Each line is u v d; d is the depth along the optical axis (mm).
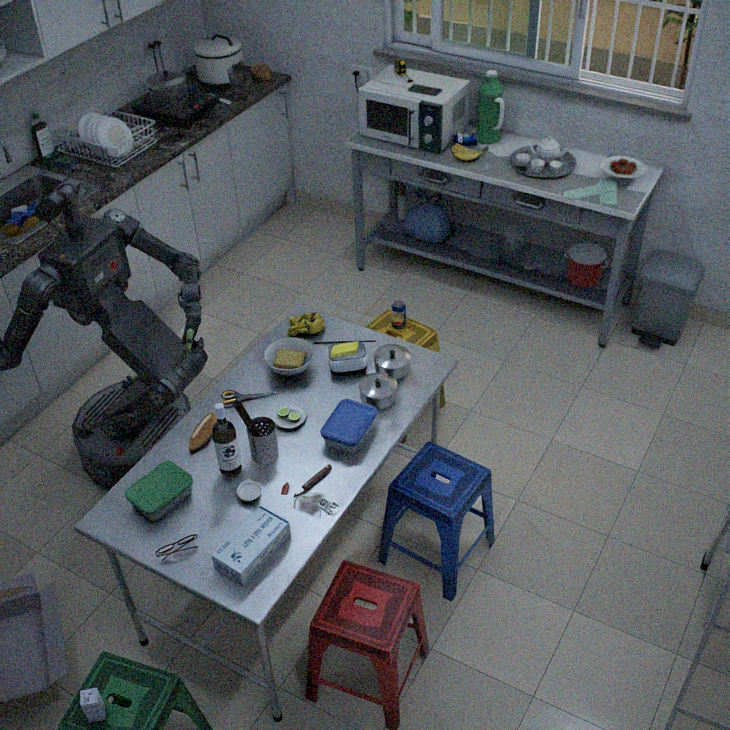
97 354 4417
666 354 4365
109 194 3996
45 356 4002
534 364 4337
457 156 4211
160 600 3366
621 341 4450
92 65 4419
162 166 4240
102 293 3295
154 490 2761
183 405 3821
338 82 4835
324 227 5321
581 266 4375
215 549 2658
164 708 2570
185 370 3397
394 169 4424
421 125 4241
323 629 2749
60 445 4005
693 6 4820
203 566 2612
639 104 4012
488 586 3377
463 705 3010
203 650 2967
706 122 3927
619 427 3996
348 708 3015
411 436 3992
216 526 2725
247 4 4827
